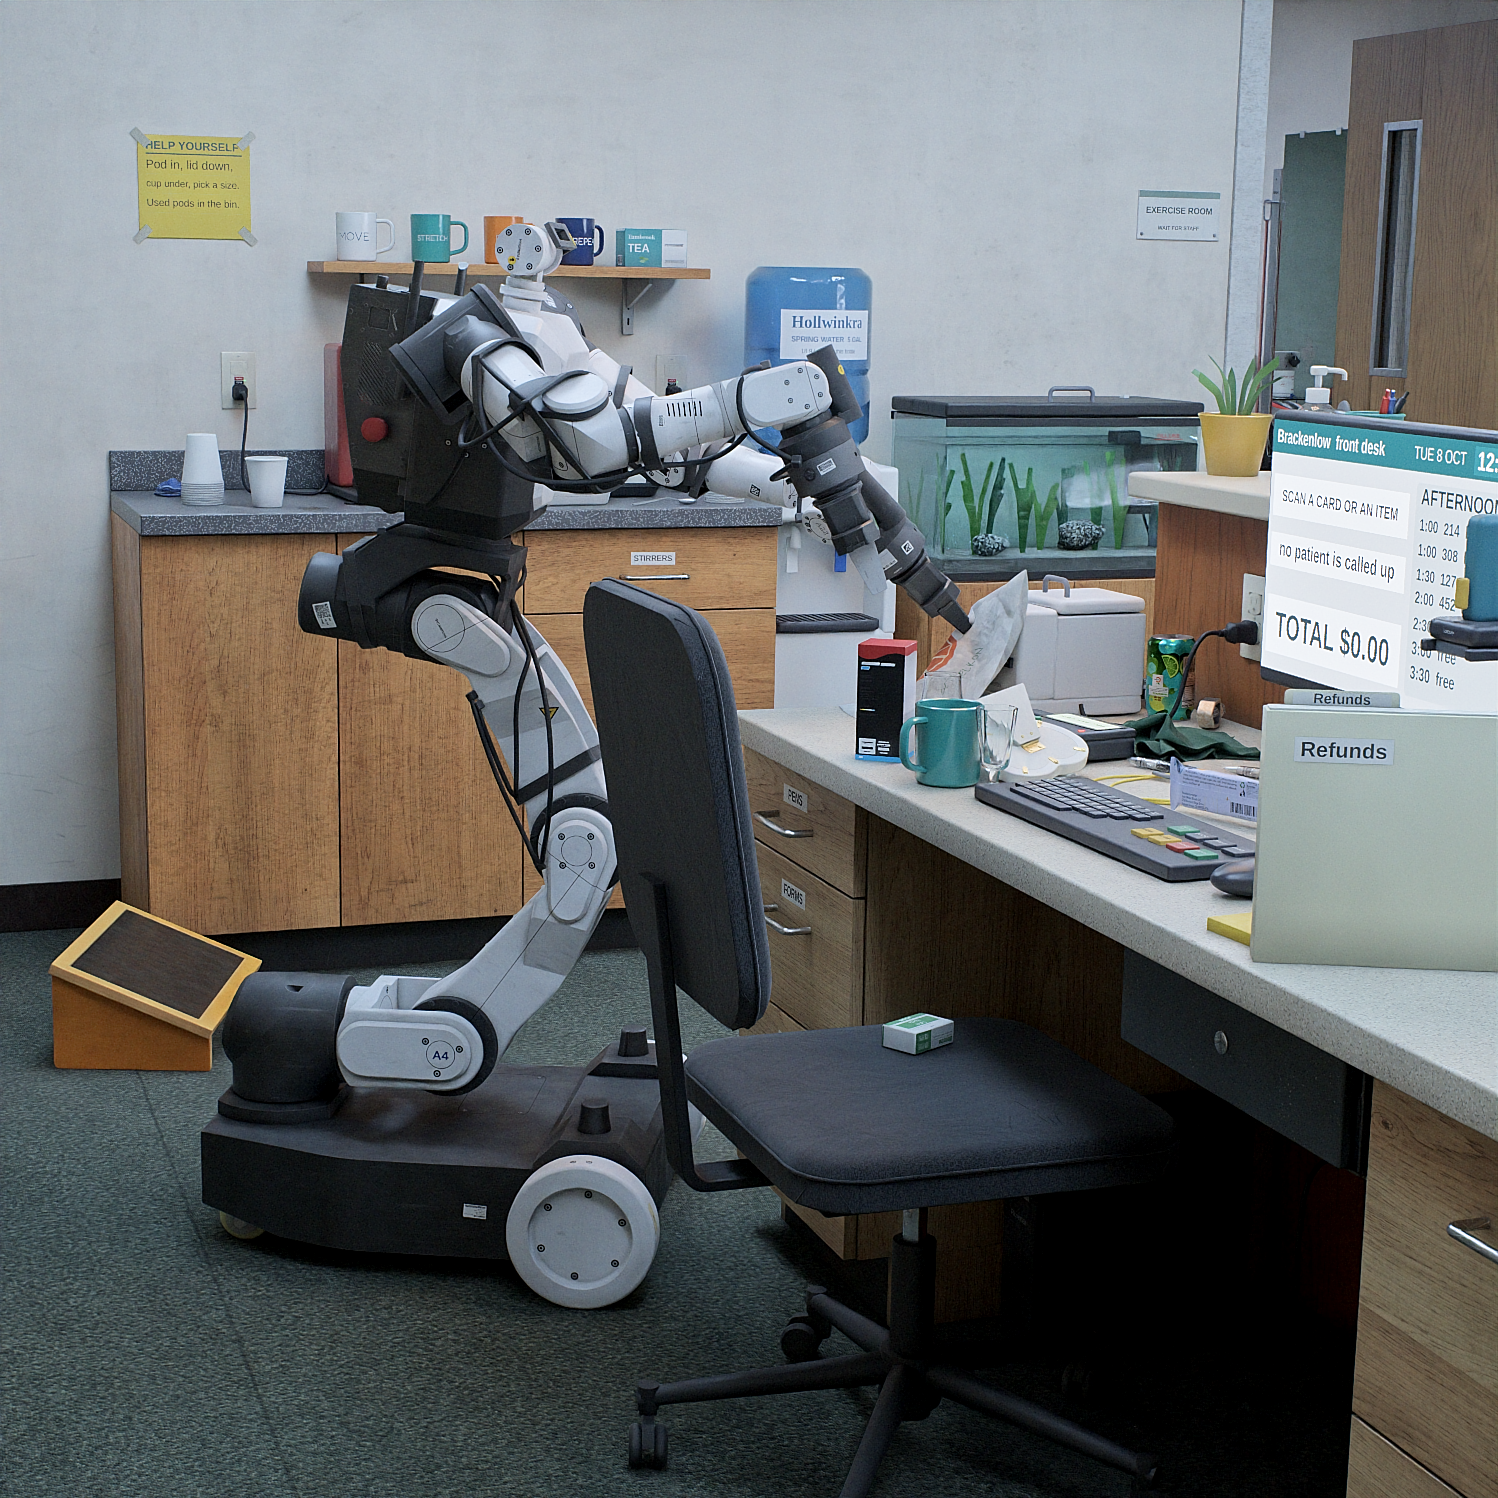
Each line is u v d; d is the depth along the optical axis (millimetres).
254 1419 3032
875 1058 2926
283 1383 3131
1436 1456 2044
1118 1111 2754
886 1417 2803
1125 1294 3275
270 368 5210
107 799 5256
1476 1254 1981
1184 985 2397
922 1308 2897
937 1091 2811
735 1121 2799
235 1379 3140
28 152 4983
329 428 5094
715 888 2563
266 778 4822
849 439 3062
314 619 3485
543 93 5293
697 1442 2992
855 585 5470
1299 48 7652
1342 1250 3330
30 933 5229
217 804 4800
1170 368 5880
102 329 5088
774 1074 2854
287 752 4827
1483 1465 1985
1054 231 5725
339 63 5147
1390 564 2838
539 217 5336
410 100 5206
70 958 4350
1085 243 5755
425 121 5224
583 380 3009
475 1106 3657
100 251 5060
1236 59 5797
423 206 5253
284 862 4863
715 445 3563
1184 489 3530
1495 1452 1969
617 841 2904
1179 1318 3309
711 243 5468
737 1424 3041
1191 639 3513
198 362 5160
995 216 5672
